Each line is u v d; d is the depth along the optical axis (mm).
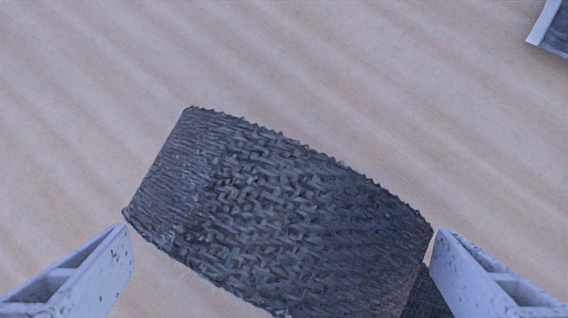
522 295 78
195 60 199
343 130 184
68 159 190
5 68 206
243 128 86
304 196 80
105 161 188
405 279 94
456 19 194
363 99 187
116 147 190
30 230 182
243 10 204
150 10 209
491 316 75
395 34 194
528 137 176
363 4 200
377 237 84
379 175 177
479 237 167
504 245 165
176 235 82
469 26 193
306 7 202
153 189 93
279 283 76
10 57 208
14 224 183
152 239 86
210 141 89
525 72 184
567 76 182
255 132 85
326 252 79
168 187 90
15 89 202
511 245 165
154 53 202
